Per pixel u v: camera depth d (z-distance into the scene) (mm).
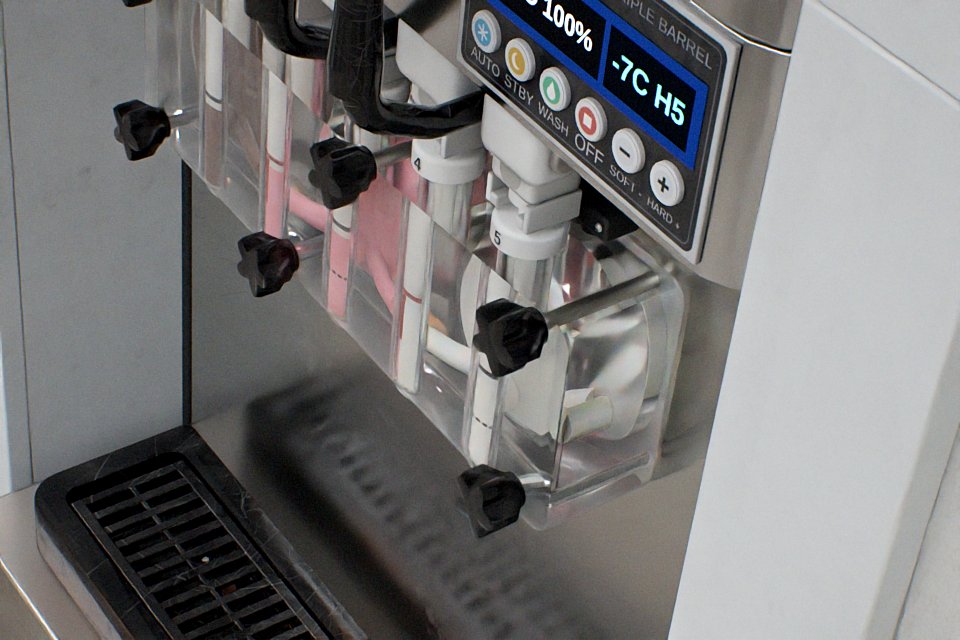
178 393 1536
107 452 1527
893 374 666
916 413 663
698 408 954
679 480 985
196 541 1441
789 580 748
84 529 1390
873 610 716
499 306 909
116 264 1427
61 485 1419
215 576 1418
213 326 1442
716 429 756
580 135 802
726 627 791
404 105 848
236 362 1430
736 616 783
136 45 1329
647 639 1103
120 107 1163
